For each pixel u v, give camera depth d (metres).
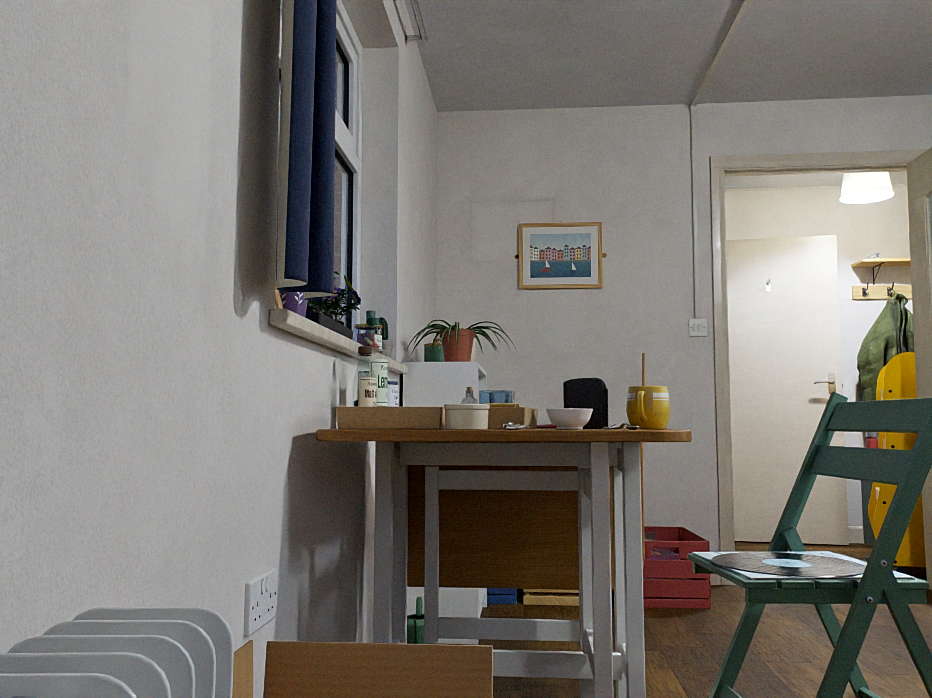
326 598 1.904
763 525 5.366
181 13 1.130
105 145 0.924
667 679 2.489
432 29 3.395
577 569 2.316
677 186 4.150
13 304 0.759
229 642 0.681
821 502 5.304
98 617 0.686
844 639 1.523
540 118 4.235
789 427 5.383
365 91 3.014
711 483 4.009
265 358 1.471
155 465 1.039
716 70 3.791
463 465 2.356
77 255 0.865
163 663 0.593
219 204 1.258
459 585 2.339
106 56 0.929
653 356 4.084
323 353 1.884
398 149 2.996
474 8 3.226
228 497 1.289
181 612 0.684
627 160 4.181
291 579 1.626
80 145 0.873
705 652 2.785
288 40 1.448
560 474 2.173
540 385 4.115
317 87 1.485
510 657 2.108
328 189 1.477
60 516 0.832
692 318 4.086
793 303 5.444
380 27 2.870
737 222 5.652
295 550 1.654
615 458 2.131
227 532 1.284
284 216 1.418
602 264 4.144
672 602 3.452
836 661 1.519
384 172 2.982
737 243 5.553
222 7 1.281
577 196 4.185
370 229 2.967
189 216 1.147
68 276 0.848
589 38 3.474
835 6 3.227
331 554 1.952
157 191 1.050
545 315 4.144
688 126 4.172
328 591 1.922
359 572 2.271
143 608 0.686
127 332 0.969
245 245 1.371
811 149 4.114
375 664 1.302
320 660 1.310
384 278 2.947
